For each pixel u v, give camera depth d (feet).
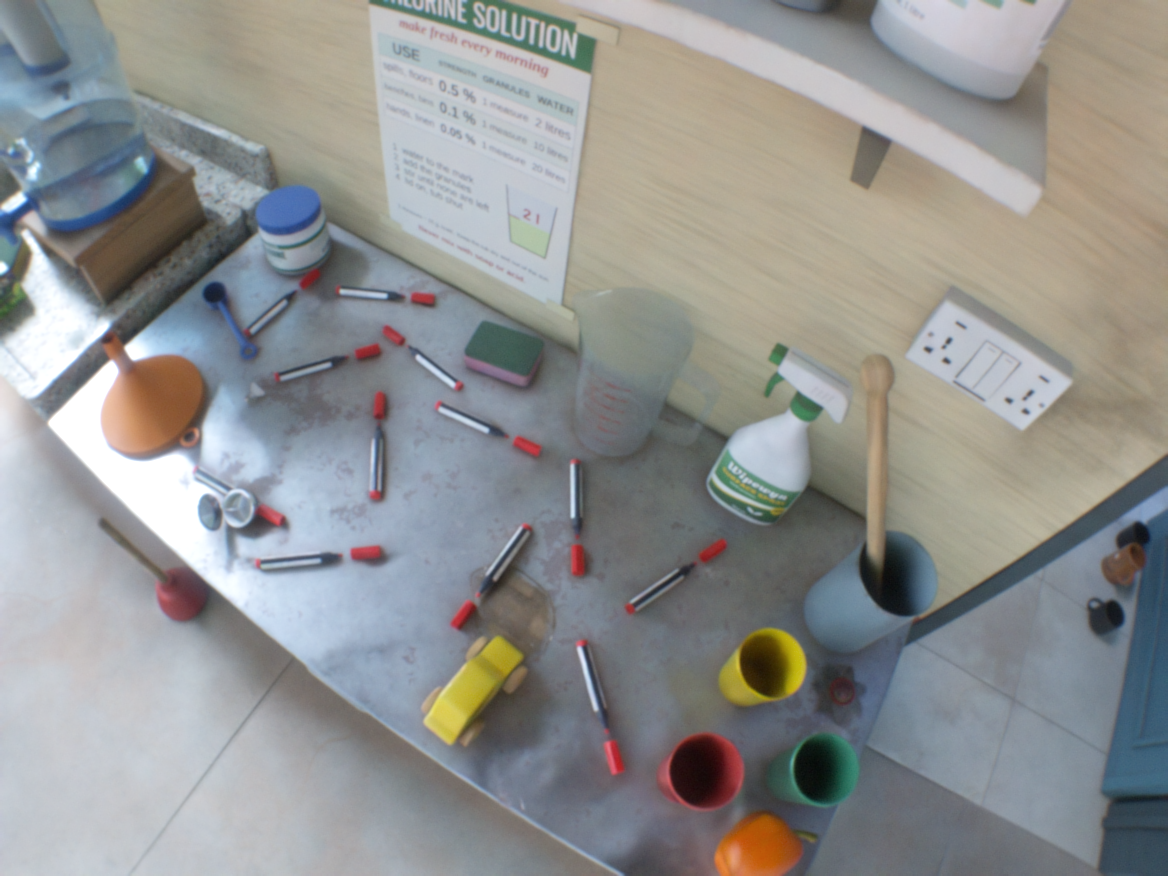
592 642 2.446
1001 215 1.590
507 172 2.488
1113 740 4.831
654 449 2.901
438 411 2.874
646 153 2.114
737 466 2.541
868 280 2.012
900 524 2.765
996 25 0.887
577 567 2.537
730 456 2.547
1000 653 5.268
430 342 3.057
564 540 2.641
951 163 0.962
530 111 2.205
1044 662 5.254
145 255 3.047
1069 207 1.447
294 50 2.541
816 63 0.971
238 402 2.780
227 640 4.633
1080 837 4.432
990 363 1.843
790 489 2.485
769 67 1.018
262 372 2.873
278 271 3.171
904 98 0.954
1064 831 4.455
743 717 2.357
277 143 3.134
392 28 2.193
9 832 3.625
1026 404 1.864
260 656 4.614
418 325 3.100
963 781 4.659
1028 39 0.901
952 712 4.961
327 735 4.403
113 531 3.669
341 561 2.485
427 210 2.913
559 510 2.704
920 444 2.379
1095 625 5.383
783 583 2.649
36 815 3.705
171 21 2.774
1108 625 5.239
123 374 2.438
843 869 4.264
